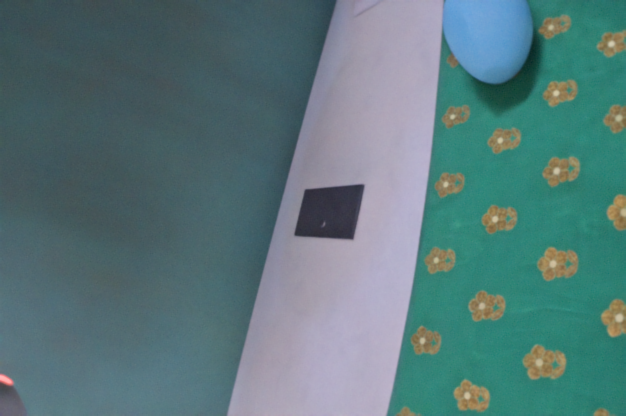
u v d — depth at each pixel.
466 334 0.218
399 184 0.302
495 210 0.230
